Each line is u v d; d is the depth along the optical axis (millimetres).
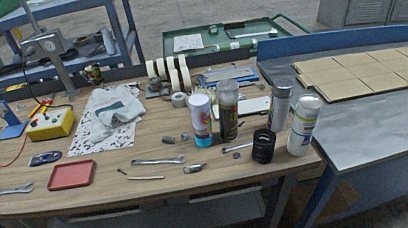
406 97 871
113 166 733
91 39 1454
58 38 905
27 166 763
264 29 1721
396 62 1059
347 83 957
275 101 700
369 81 953
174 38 1742
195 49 1546
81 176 708
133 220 1234
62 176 713
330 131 779
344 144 727
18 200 651
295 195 1251
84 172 720
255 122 827
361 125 783
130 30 1553
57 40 908
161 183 666
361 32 1198
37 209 624
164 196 654
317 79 1002
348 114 835
